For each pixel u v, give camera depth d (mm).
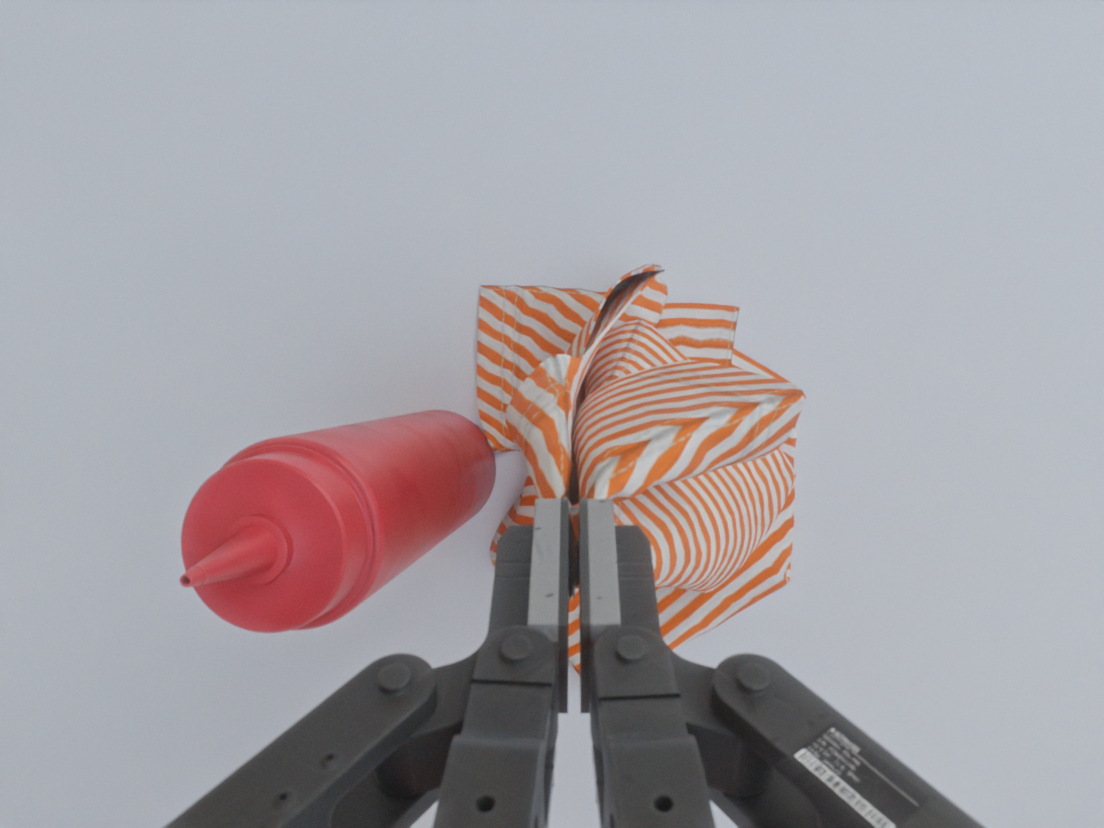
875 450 370
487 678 135
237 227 397
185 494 408
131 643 416
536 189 380
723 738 133
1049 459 362
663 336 341
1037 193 356
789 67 365
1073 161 354
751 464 321
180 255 401
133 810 421
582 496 193
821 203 366
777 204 368
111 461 411
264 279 397
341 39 386
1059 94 353
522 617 153
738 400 208
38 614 421
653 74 371
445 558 395
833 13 361
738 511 294
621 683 134
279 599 223
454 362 389
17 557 420
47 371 412
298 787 118
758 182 369
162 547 411
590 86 375
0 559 421
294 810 116
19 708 425
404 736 130
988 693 370
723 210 371
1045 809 371
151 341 405
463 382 389
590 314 377
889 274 365
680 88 370
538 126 378
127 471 411
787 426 219
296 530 221
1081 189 354
